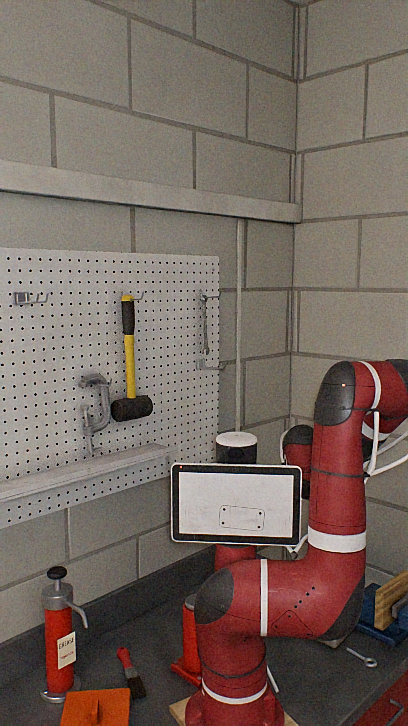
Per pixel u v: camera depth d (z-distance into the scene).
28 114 1.312
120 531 1.616
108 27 1.435
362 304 1.884
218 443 1.168
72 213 1.414
